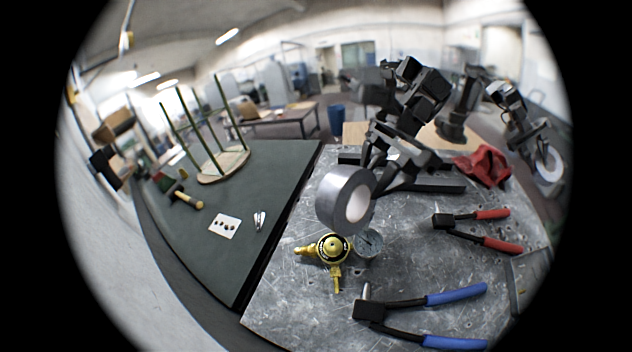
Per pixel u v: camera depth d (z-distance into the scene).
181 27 2.451
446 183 0.295
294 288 0.213
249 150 0.770
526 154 0.128
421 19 2.990
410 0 2.684
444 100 0.163
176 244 0.336
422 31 3.260
